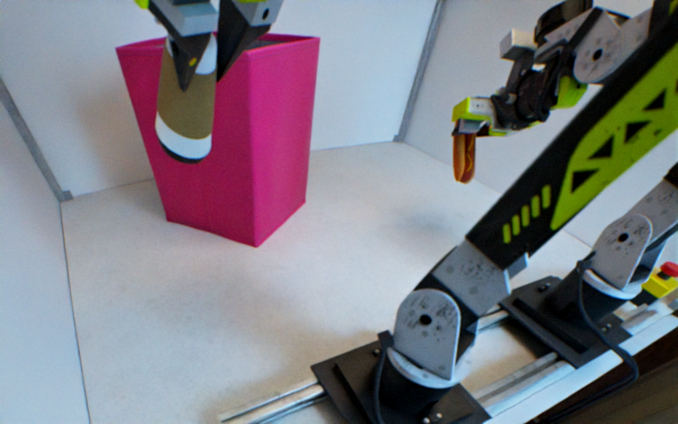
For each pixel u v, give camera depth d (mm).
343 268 547
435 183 767
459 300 206
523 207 145
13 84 492
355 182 751
